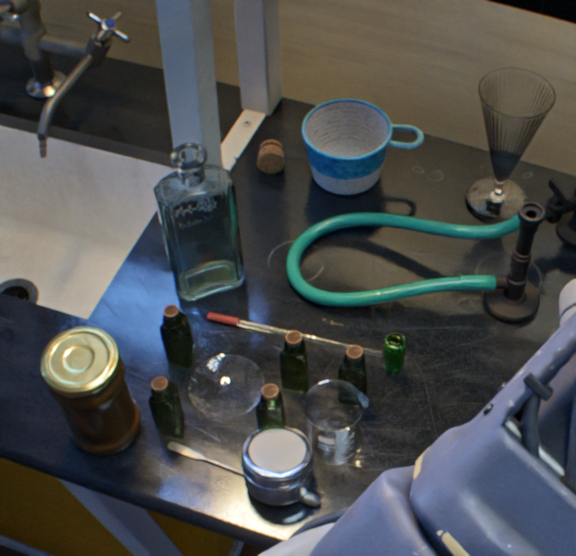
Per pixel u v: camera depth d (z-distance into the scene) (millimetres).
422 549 376
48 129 1037
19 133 1145
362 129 1117
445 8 1331
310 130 1082
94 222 1257
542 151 1512
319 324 1014
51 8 1502
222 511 897
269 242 1062
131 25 1498
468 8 1321
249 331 1000
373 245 1076
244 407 955
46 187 1221
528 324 1045
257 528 893
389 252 1073
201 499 900
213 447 929
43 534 1402
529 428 366
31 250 1292
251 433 941
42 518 1267
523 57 1369
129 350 972
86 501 1029
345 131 1121
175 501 896
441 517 371
